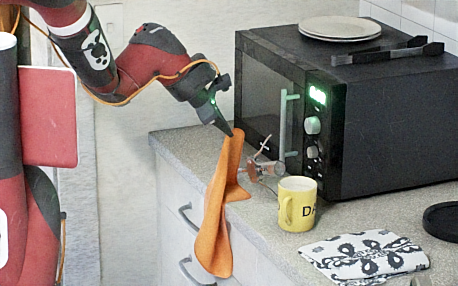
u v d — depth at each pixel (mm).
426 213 2389
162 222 2955
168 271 2966
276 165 2690
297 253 2249
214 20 2873
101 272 2986
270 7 2927
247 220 2395
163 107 2897
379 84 2407
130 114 2865
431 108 2490
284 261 2230
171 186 2849
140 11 2781
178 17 2829
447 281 2137
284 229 2346
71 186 2845
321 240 2306
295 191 2302
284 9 2946
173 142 2827
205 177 2615
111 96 2244
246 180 2601
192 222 2637
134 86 2283
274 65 2588
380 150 2468
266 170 2501
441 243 2295
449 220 2364
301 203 2313
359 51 2518
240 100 2788
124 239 2981
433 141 2524
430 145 2524
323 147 2428
